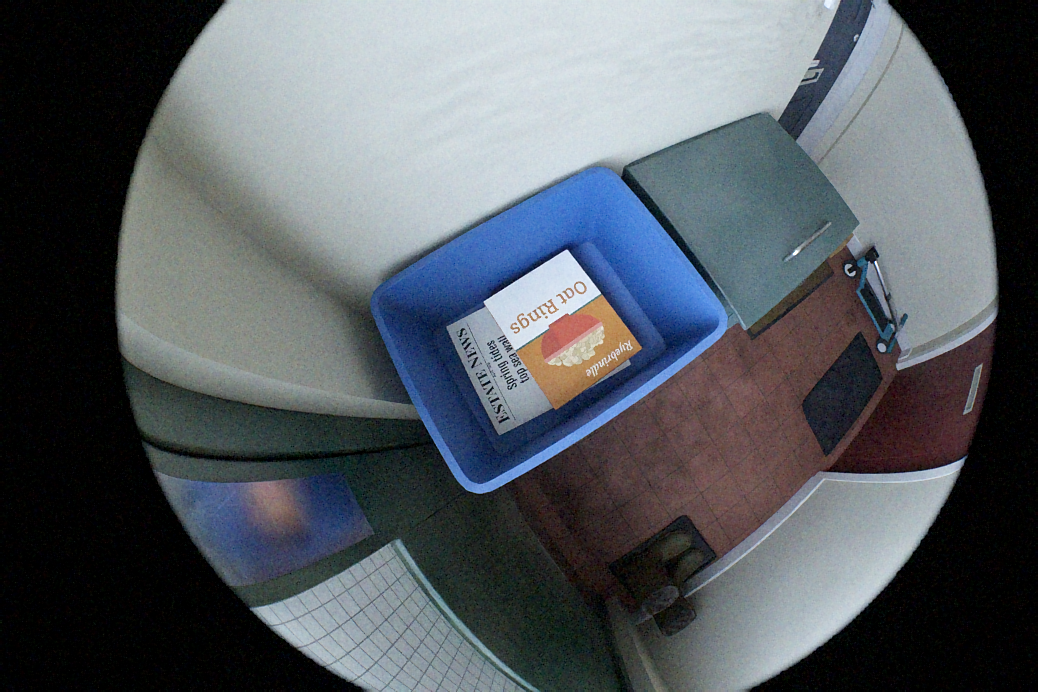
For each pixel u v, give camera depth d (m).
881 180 1.149
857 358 1.337
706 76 0.432
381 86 0.231
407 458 0.521
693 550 1.076
